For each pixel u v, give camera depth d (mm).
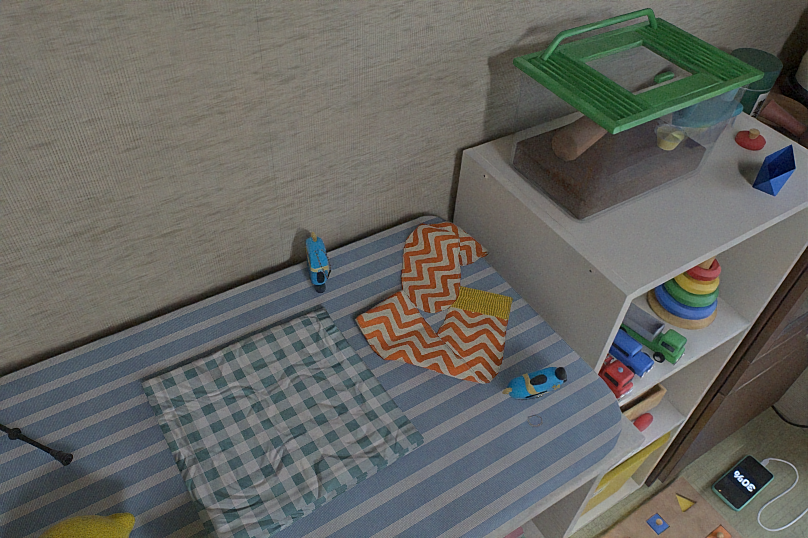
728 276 1042
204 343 693
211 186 678
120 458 596
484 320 733
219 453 594
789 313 1011
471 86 795
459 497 586
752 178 820
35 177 570
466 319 732
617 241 723
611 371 901
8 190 564
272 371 660
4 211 574
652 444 1250
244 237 749
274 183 722
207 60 588
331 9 623
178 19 550
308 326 698
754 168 836
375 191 821
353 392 649
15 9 481
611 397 672
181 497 573
